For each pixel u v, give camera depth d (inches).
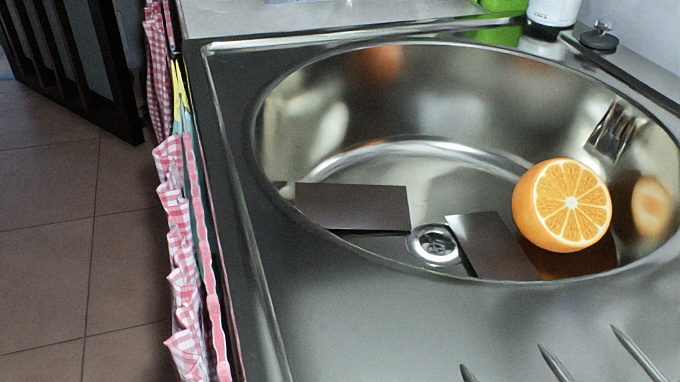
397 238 22.98
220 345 13.75
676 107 20.23
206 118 18.07
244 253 13.07
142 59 95.28
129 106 71.53
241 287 12.21
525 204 21.11
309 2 28.09
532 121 25.33
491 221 23.59
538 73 24.15
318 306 12.24
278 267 13.17
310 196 23.82
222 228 13.76
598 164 23.02
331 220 23.12
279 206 15.04
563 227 20.94
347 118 26.03
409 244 22.65
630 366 11.27
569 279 13.26
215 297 14.42
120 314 52.67
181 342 13.70
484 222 23.51
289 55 23.09
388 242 22.75
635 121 20.88
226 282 12.45
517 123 25.87
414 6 28.15
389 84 25.96
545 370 11.12
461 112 26.86
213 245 27.82
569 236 20.91
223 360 13.41
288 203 15.23
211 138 17.10
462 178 26.53
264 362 10.68
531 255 22.40
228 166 15.98
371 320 11.98
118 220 63.53
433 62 25.57
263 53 23.16
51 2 66.57
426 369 11.04
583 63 23.46
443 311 12.26
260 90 20.50
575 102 23.38
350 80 24.93
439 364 11.14
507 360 11.28
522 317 12.20
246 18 25.96
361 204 23.80
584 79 22.72
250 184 15.78
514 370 11.09
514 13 27.33
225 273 12.62
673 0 21.84
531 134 25.62
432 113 27.13
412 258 22.05
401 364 11.11
